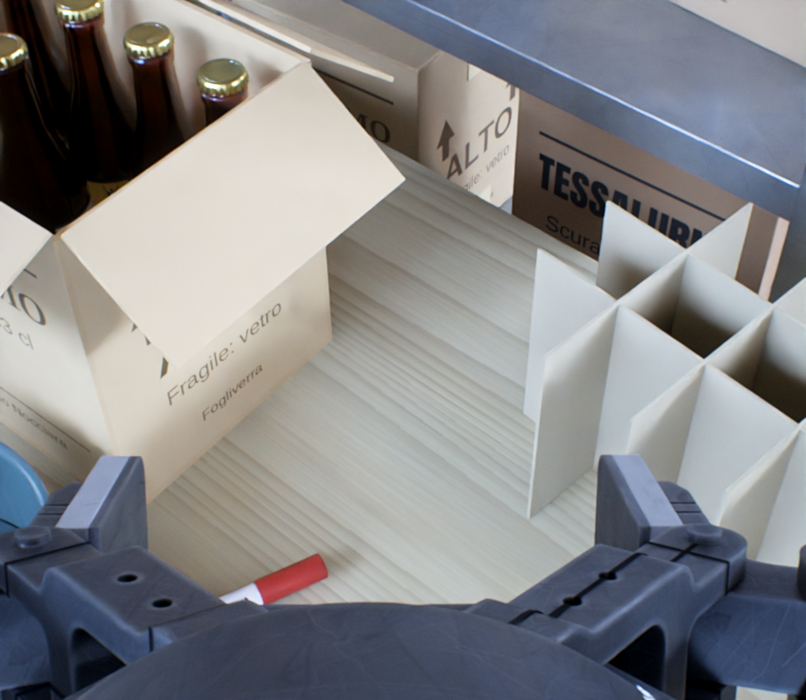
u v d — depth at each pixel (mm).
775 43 930
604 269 833
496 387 896
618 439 809
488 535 814
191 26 804
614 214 797
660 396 689
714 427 728
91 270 654
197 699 92
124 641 146
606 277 836
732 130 876
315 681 91
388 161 754
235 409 867
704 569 173
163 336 660
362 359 916
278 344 873
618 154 1090
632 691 104
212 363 818
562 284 768
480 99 1303
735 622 179
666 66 926
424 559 802
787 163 851
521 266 977
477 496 834
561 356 722
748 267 1070
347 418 879
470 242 996
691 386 710
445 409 884
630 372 762
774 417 685
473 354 917
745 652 180
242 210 702
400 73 1191
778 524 730
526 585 789
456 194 1034
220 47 797
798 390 753
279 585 771
